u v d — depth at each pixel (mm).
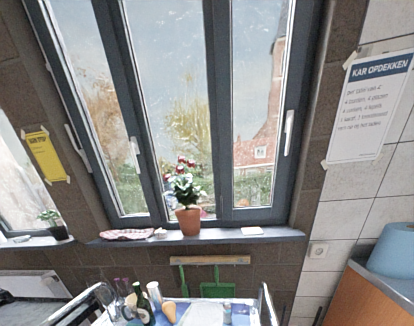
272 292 1144
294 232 833
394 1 496
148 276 1236
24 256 1321
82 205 1007
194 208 979
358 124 644
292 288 1103
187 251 1073
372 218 811
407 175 705
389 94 592
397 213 784
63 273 1360
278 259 1007
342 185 758
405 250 651
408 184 720
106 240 994
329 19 544
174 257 1079
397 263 683
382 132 646
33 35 728
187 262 1031
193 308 784
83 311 864
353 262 877
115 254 1172
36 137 840
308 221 862
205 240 874
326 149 700
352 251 886
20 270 1299
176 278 1207
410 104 598
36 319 885
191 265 1128
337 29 537
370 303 760
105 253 1180
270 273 1065
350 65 571
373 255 765
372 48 546
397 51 541
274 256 998
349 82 591
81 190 960
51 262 1315
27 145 869
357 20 522
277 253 985
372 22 520
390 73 567
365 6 509
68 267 1315
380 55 550
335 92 611
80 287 1423
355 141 671
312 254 912
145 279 1257
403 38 527
